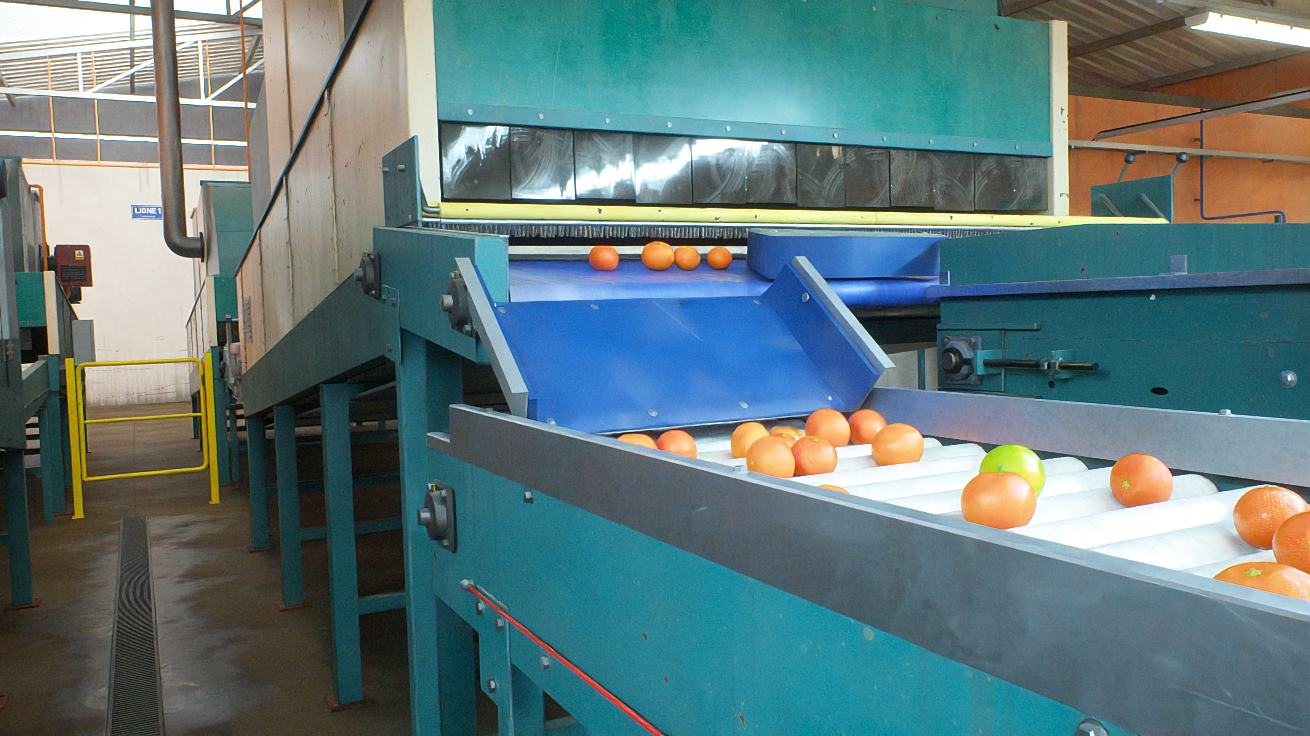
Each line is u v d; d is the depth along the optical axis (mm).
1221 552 764
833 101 2574
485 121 2148
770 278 1664
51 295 6963
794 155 3782
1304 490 957
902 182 3567
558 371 1357
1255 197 9634
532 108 2195
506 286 1459
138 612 4601
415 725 1936
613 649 954
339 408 3352
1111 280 1458
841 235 1722
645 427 1329
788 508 681
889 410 1442
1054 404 1191
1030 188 3022
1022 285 1604
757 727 733
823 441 1124
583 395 1332
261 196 5321
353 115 2616
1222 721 412
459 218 1824
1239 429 990
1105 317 1516
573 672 1048
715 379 1438
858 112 2611
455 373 2165
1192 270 1389
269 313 4447
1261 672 396
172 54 9210
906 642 583
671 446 1202
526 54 2193
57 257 8919
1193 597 420
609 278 1666
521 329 1410
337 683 3383
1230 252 1340
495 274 1449
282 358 4134
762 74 2473
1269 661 393
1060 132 2935
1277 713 391
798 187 4120
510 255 2175
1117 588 453
